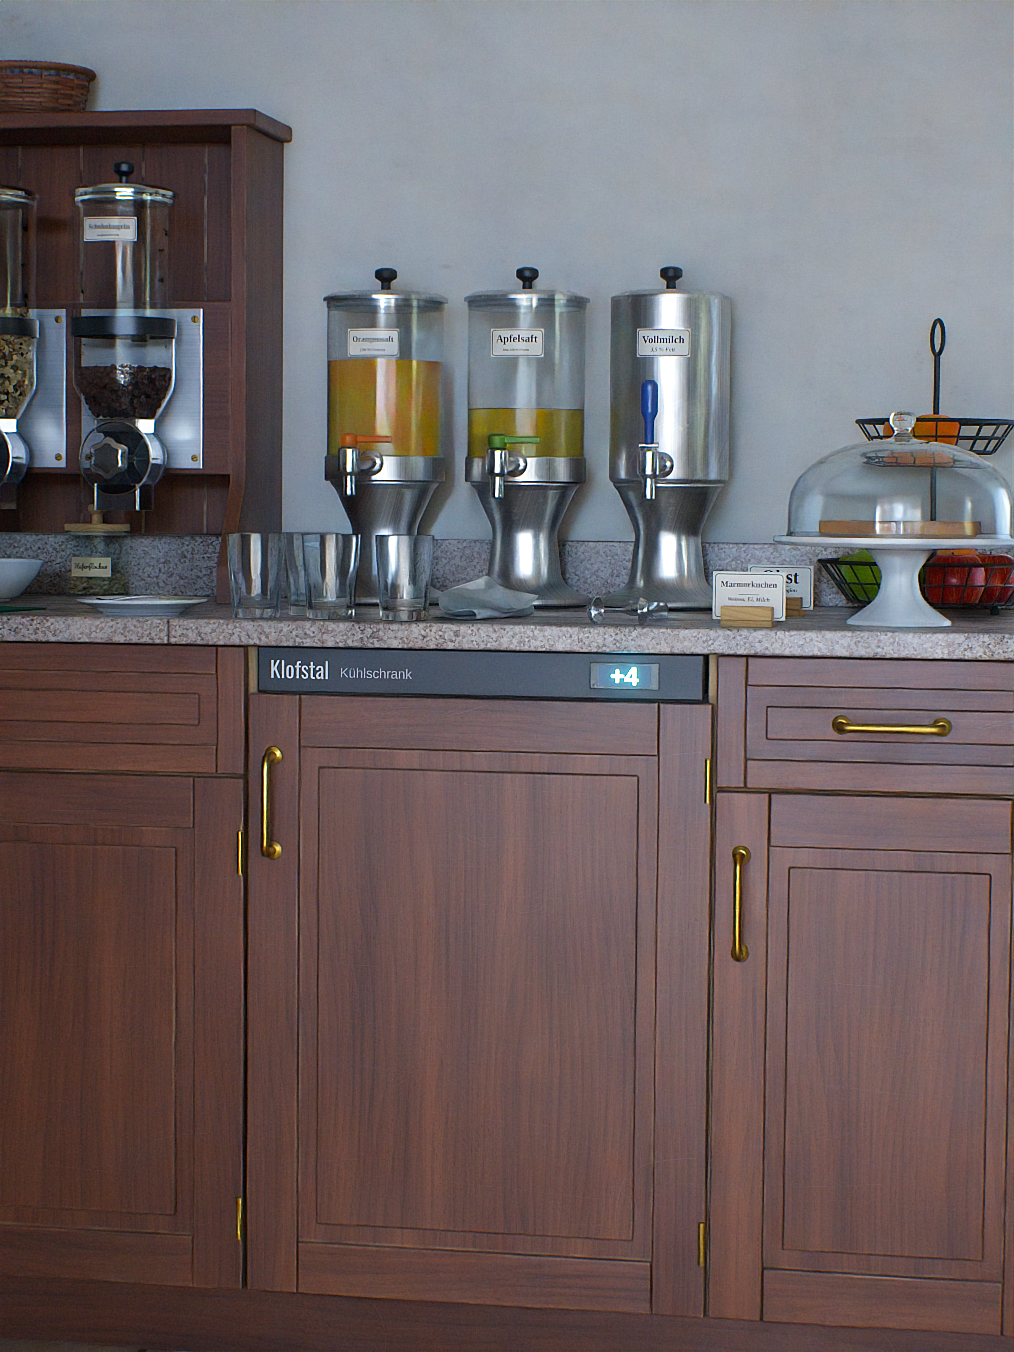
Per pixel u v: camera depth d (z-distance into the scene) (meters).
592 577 3.833
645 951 3.233
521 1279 3.276
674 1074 3.228
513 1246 3.283
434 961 3.272
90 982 3.348
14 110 3.777
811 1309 3.217
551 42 3.819
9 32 3.954
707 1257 3.256
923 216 3.746
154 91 3.922
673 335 3.583
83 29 3.934
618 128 3.810
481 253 3.855
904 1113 3.186
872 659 3.159
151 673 3.317
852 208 3.762
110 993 3.345
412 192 3.866
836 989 3.190
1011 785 3.140
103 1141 3.358
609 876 3.229
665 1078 3.230
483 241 3.853
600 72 3.810
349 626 3.243
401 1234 3.306
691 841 3.207
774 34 3.765
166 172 3.909
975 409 3.750
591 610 3.221
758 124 3.777
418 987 3.277
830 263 3.771
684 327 3.584
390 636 3.235
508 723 3.237
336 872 3.286
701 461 3.604
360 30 3.865
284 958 3.302
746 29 3.772
